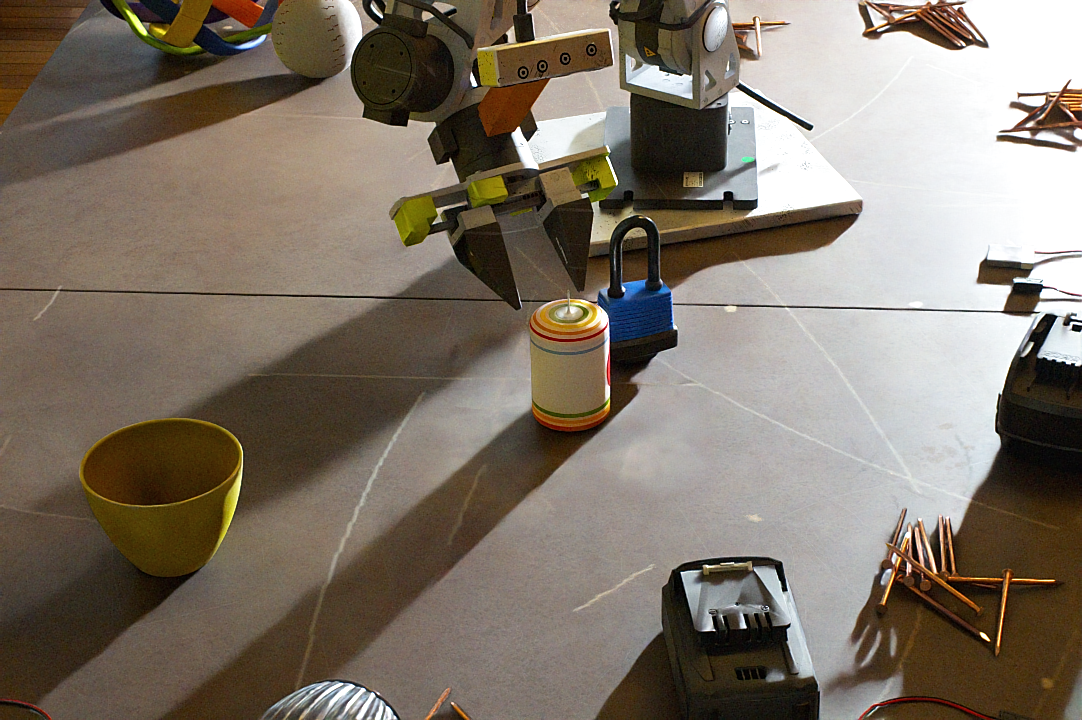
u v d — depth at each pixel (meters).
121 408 1.567
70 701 1.290
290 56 2.022
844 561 1.388
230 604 1.366
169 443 1.424
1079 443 1.444
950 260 1.724
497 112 1.510
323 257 1.755
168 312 1.685
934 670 1.294
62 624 1.353
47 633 1.346
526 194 1.544
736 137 1.873
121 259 1.761
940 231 1.766
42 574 1.398
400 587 1.377
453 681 1.297
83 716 1.278
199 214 1.825
